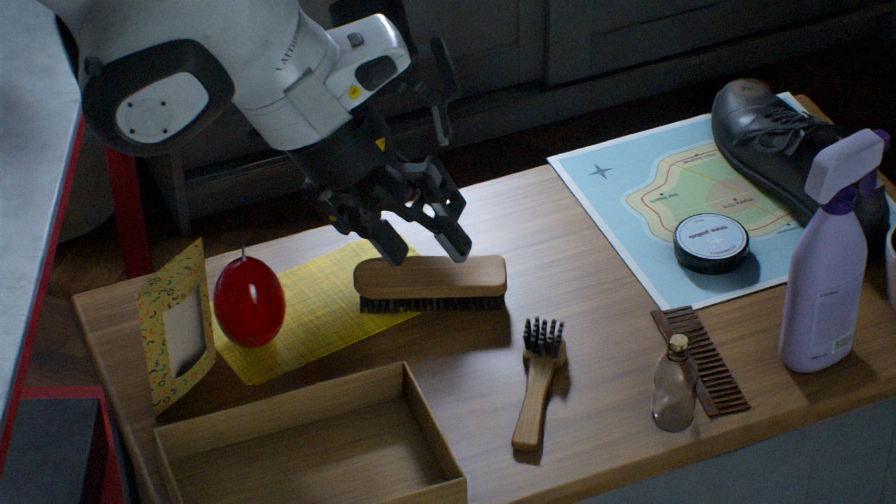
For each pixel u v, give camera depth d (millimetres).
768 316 1853
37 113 2126
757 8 3564
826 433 1797
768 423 1747
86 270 3273
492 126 3519
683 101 3616
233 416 1710
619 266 1914
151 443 1738
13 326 1857
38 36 2243
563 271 1910
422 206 1499
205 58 1367
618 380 1790
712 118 2075
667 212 1975
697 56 3562
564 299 1878
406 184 1495
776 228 1952
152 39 1364
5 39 2240
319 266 1921
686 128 2085
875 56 3718
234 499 1679
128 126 1383
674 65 3553
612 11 3438
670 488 1752
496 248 1939
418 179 1457
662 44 3525
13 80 2176
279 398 1717
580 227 1962
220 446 1728
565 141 3527
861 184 1703
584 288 1890
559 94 3484
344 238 1956
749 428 1742
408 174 1471
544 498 1683
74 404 2570
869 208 1868
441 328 1849
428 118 3419
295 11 1392
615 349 1822
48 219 1982
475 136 3518
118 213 2513
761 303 1868
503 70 3455
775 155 1967
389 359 1817
